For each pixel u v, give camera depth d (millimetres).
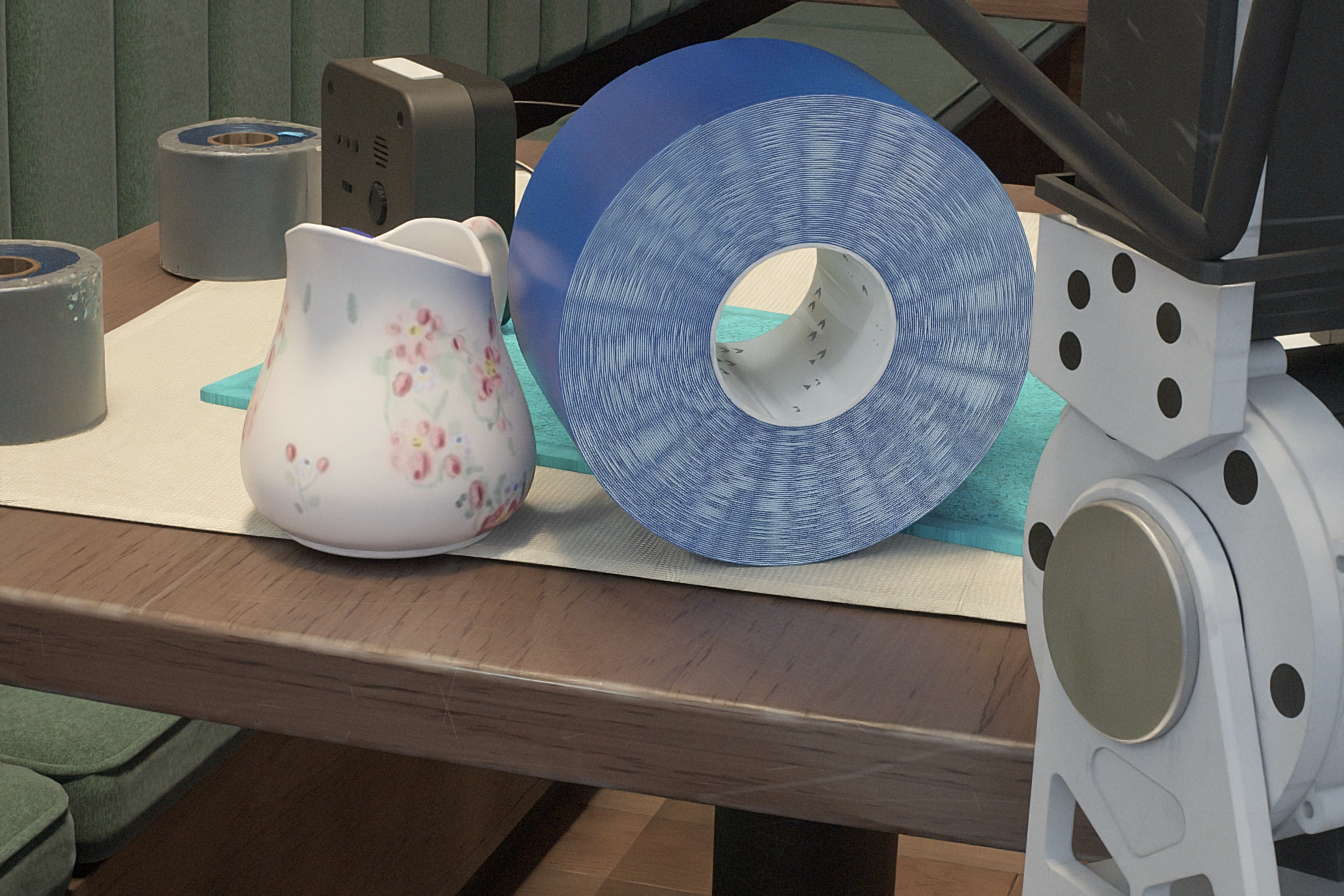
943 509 776
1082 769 455
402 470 713
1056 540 449
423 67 943
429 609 702
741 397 725
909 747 638
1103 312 434
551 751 667
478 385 726
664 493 719
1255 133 383
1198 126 408
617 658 674
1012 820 635
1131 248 427
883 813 645
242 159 1008
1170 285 417
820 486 731
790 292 1033
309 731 687
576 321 693
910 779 640
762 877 992
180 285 1022
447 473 718
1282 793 416
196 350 929
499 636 685
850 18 3721
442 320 718
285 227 1023
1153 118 418
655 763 659
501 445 730
